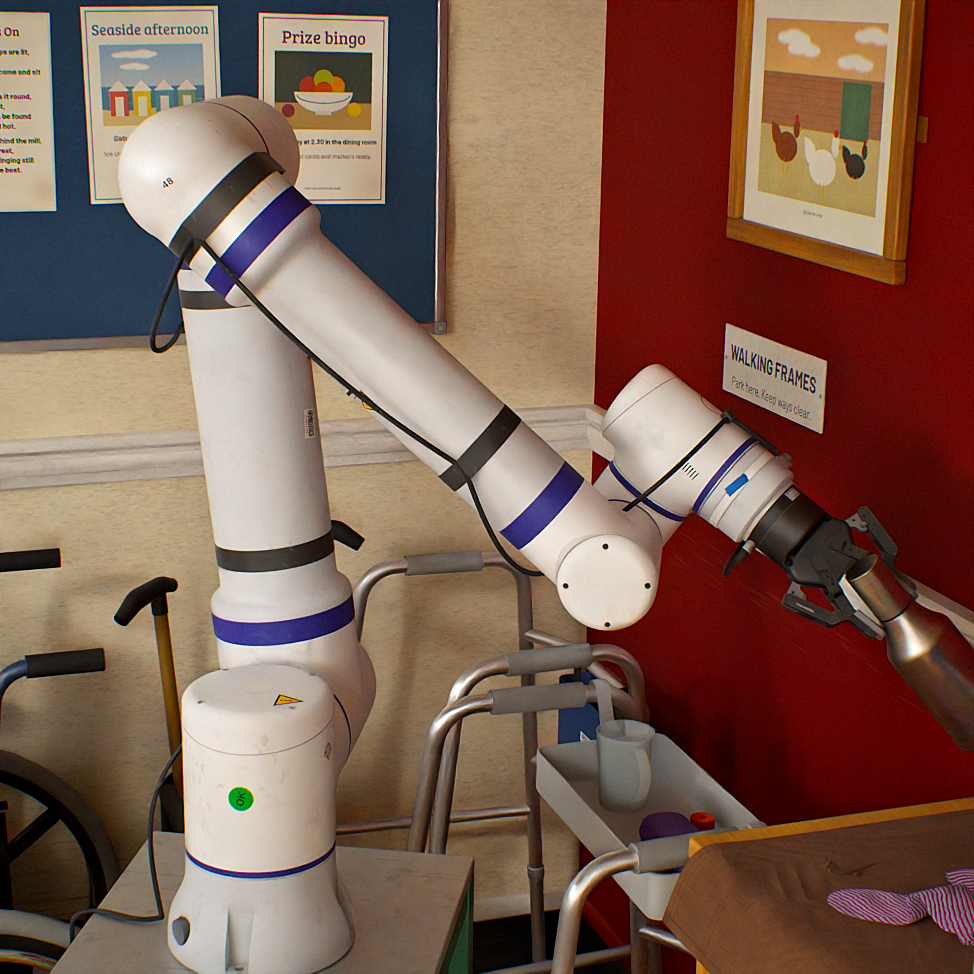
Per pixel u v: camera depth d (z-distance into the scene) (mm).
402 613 3289
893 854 1984
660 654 3111
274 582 2029
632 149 3073
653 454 1961
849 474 2485
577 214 3207
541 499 1837
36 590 3065
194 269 1836
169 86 2918
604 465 3282
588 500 1854
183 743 1932
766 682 2755
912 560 2353
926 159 2259
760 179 2643
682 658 3029
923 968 1755
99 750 3169
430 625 3312
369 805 3362
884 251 2324
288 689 1940
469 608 3329
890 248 2310
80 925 3122
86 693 3137
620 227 3142
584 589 1843
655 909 2188
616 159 3137
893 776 2433
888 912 1853
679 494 1966
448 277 3160
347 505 3204
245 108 1936
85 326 2970
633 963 2742
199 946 1931
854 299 2441
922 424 2309
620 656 2747
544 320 3237
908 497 2351
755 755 2806
